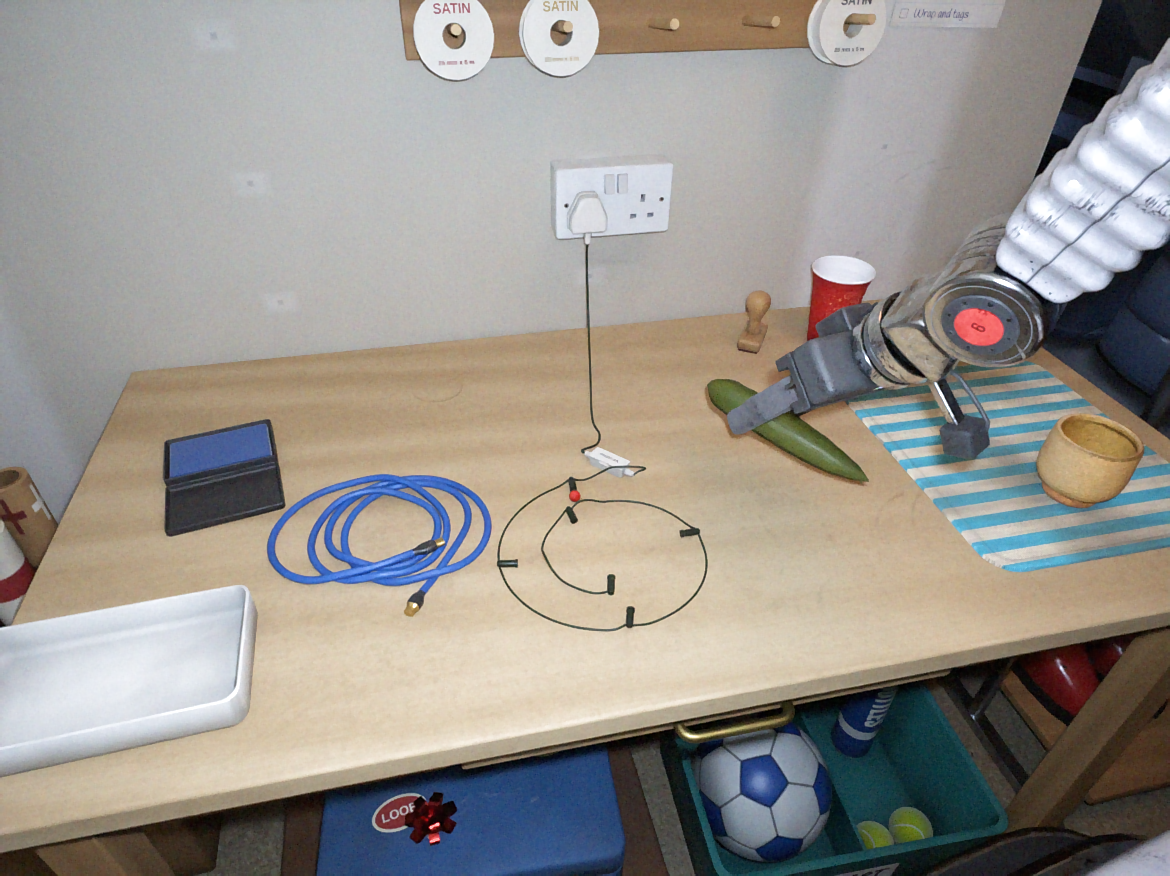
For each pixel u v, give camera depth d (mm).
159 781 523
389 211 897
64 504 1048
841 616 645
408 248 930
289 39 769
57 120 769
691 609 649
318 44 777
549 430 854
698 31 831
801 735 1150
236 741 548
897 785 1288
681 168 942
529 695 580
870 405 891
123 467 794
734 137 932
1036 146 1030
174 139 802
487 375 945
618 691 584
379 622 635
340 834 929
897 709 1287
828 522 738
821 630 633
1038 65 959
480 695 580
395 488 764
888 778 1297
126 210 835
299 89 799
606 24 807
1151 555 706
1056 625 639
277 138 823
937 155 1006
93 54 742
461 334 1018
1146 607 656
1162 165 349
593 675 595
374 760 538
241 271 903
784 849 1082
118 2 721
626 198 907
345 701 575
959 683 1431
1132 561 700
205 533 717
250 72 780
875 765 1316
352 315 968
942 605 656
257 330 953
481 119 856
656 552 703
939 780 1185
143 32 740
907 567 691
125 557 691
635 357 983
